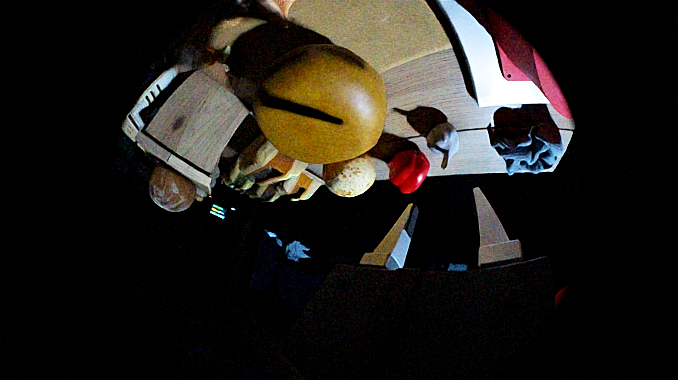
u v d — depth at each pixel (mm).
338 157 215
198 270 1622
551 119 61
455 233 3845
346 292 70
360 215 4462
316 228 3810
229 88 200
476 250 2119
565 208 506
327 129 151
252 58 143
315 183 531
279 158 285
